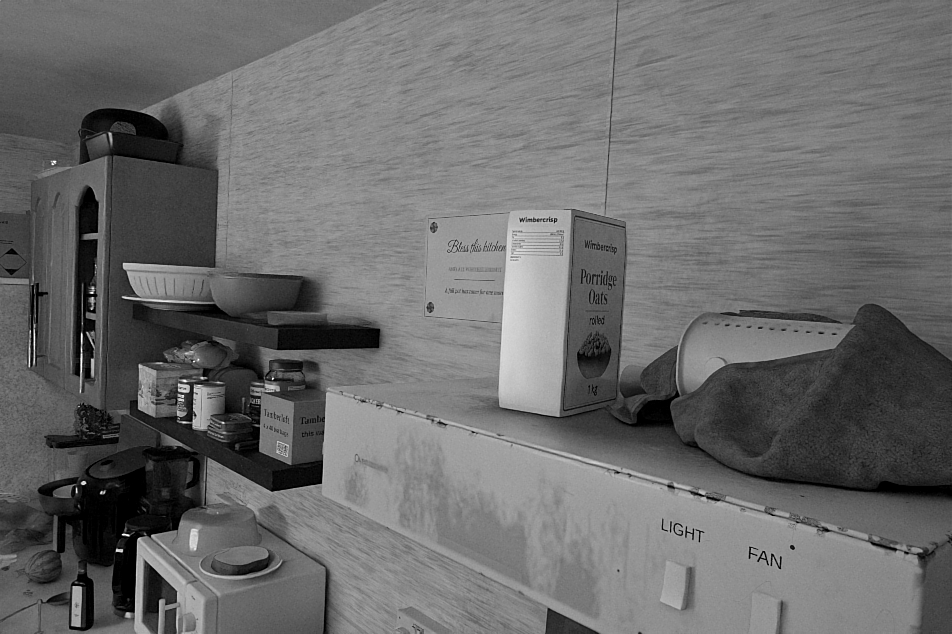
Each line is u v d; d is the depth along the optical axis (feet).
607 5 3.618
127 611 6.298
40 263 8.523
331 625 5.541
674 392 2.127
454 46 4.505
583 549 1.740
